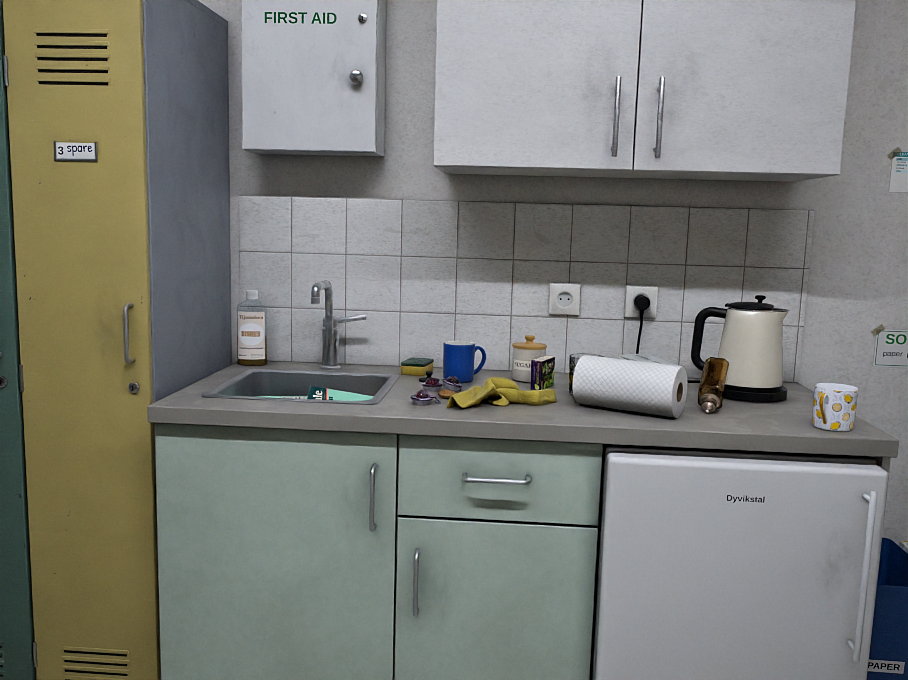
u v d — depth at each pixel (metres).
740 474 1.621
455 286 2.240
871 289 2.163
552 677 1.772
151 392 1.824
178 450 1.765
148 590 1.886
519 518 1.726
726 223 2.160
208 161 2.094
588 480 1.703
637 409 1.764
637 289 2.192
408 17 2.156
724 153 1.845
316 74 2.057
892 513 2.243
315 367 2.233
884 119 2.100
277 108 2.077
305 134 2.081
